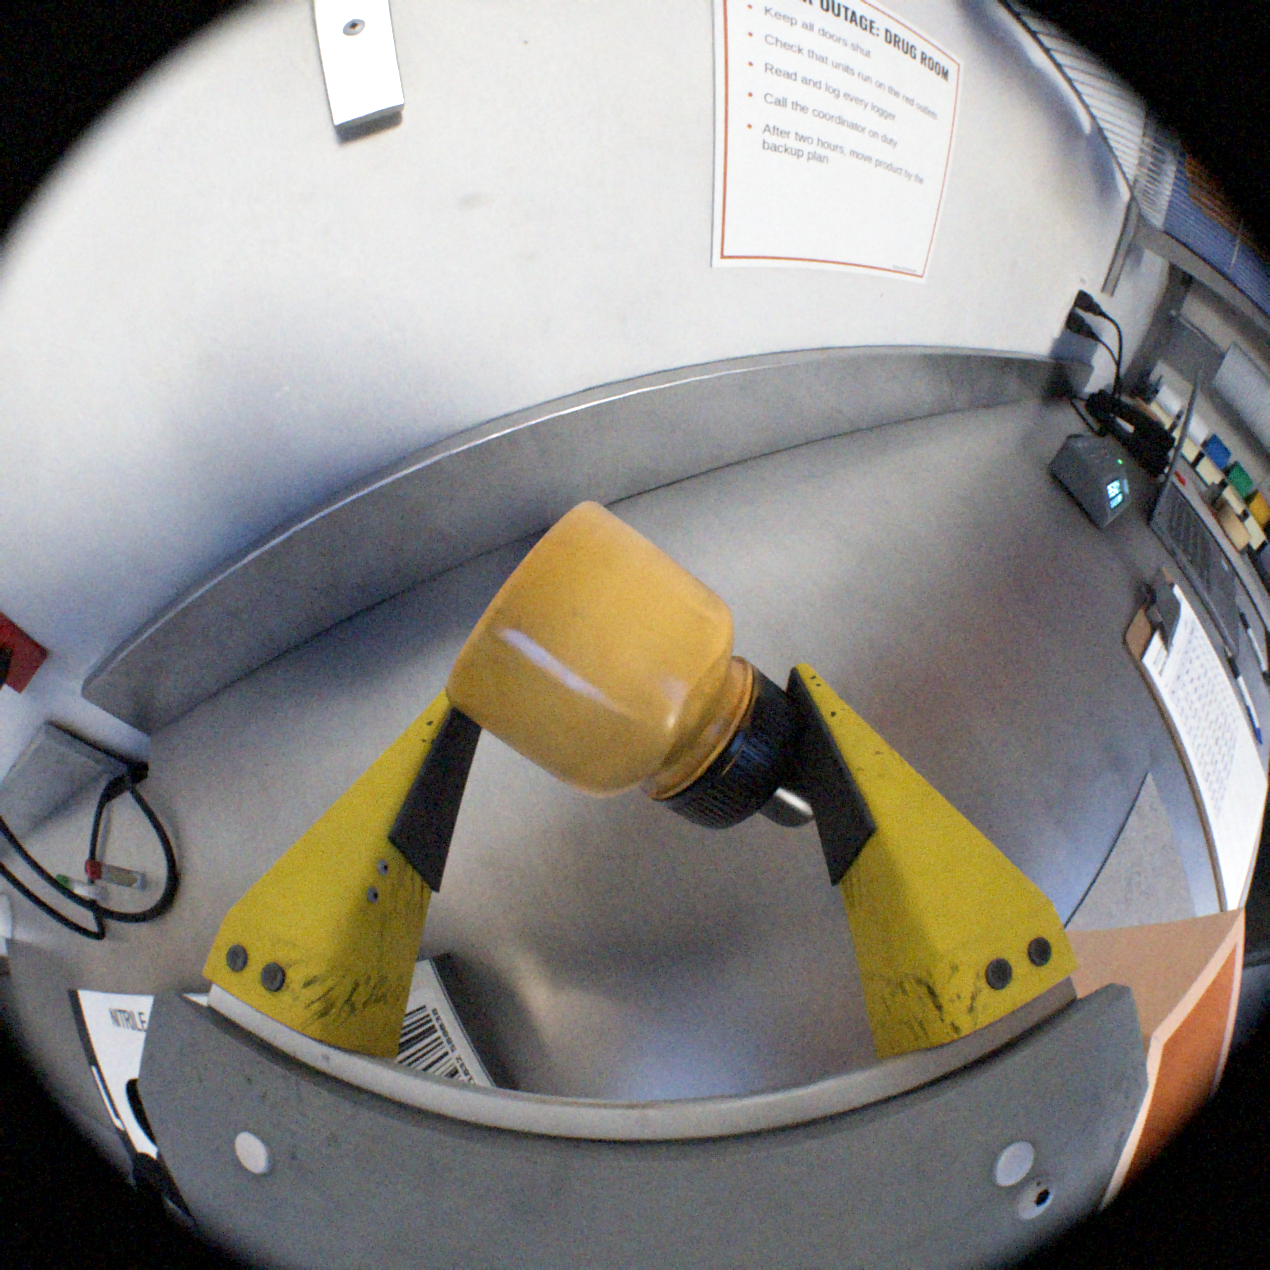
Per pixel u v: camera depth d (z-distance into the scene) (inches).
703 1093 3.89
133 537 4.49
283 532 6.18
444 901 5.62
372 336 5.08
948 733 6.56
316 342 4.61
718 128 3.78
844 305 8.12
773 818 3.63
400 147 2.72
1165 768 5.01
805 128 3.82
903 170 4.63
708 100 3.27
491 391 7.03
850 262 6.93
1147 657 6.48
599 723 2.60
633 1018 4.67
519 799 6.50
